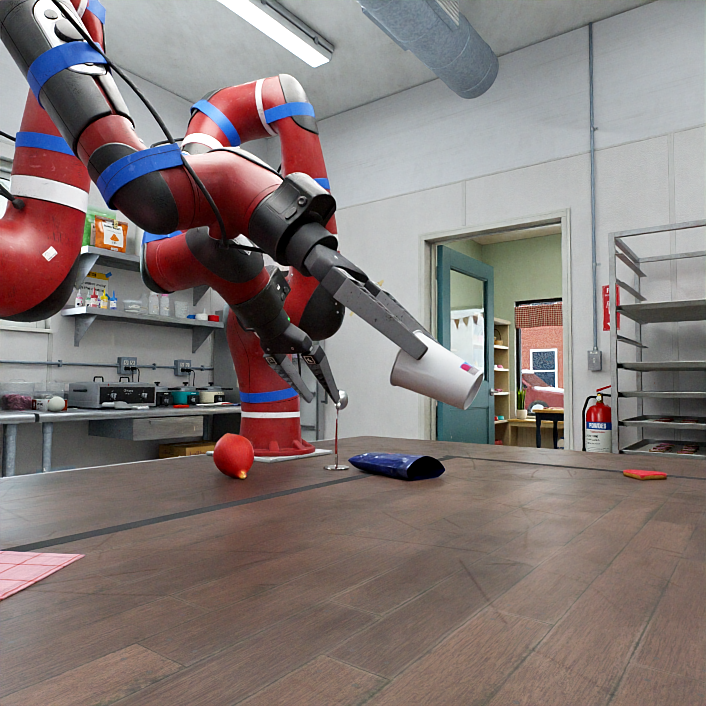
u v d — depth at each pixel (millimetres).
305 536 609
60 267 826
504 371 8272
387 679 315
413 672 322
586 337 3279
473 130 3772
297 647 352
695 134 2996
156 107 4067
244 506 756
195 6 3215
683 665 333
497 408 8310
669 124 3072
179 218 653
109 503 769
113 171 619
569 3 3167
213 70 3870
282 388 1270
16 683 308
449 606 419
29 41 628
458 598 435
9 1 632
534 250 8149
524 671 325
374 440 1669
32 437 3329
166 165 632
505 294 8379
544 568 508
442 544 583
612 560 533
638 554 553
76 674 318
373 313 597
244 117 1080
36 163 810
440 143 3918
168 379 4089
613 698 297
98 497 809
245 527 646
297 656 340
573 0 3142
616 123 3235
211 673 320
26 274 779
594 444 3068
